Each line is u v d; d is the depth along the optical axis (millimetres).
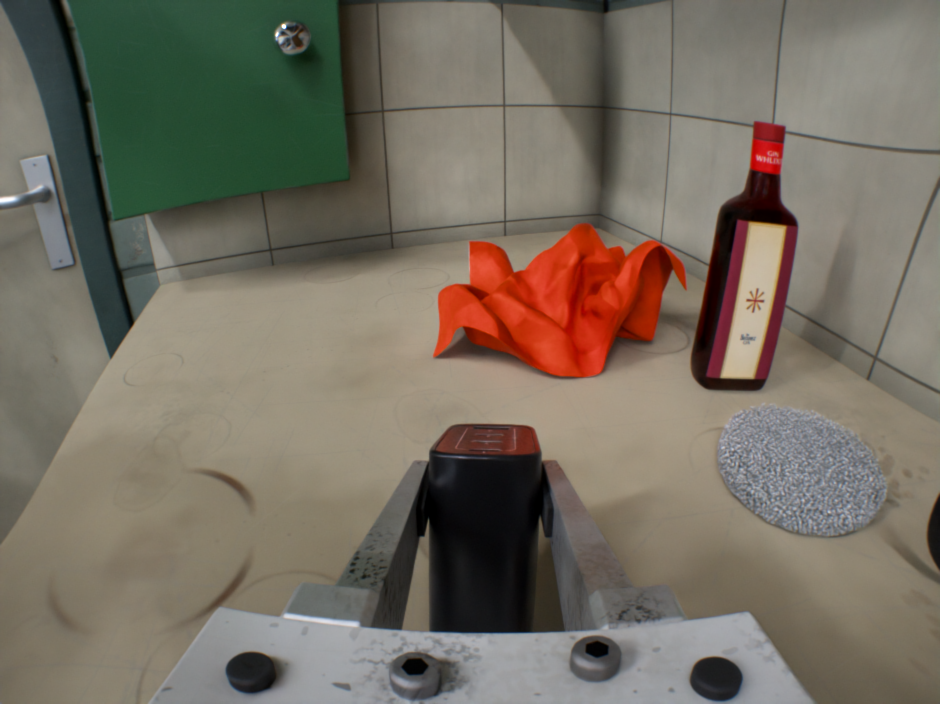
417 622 183
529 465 132
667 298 462
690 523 219
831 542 193
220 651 52
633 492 242
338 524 231
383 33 506
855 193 299
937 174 243
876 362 304
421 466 156
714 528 214
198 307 487
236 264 580
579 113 610
